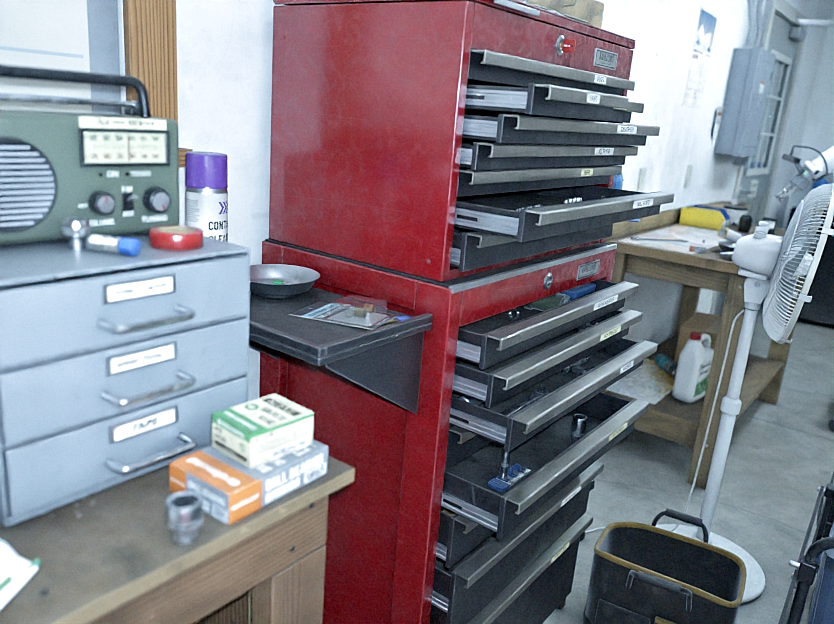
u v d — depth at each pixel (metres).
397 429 1.278
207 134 1.266
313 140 1.264
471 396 1.194
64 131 0.764
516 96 1.041
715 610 1.735
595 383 1.328
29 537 0.685
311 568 0.877
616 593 1.848
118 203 0.829
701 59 3.283
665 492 2.719
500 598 1.444
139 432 0.781
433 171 1.117
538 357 1.246
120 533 0.702
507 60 1.105
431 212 1.133
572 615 2.004
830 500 1.736
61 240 0.815
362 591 1.415
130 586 0.634
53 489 0.717
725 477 2.875
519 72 1.190
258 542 0.789
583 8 2.228
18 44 1.000
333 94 1.217
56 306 0.676
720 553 1.922
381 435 1.306
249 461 0.768
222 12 1.234
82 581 0.630
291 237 1.344
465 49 1.052
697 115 3.430
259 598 0.847
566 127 1.163
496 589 1.436
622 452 3.021
